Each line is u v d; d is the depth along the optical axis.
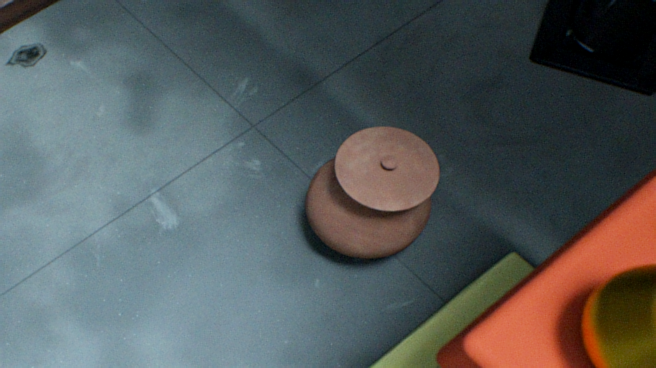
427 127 1.317
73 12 1.442
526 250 1.212
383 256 1.105
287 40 1.406
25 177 1.282
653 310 0.362
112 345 1.149
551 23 1.398
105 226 1.239
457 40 1.402
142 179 1.277
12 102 1.351
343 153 1.001
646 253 0.464
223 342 1.150
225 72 1.375
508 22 1.419
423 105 1.338
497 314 0.452
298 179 1.274
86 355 1.143
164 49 1.400
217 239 1.226
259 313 1.170
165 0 1.452
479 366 0.445
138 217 1.246
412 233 1.068
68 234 1.233
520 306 0.451
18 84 1.368
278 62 1.384
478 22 1.420
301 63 1.382
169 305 1.177
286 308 1.173
